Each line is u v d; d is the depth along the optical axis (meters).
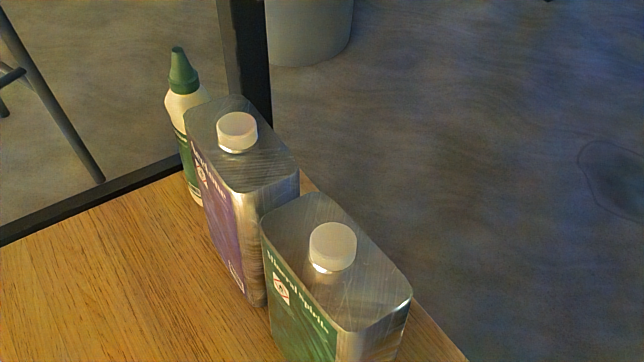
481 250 0.869
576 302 0.811
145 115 1.065
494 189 0.953
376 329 0.357
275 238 0.392
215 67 1.167
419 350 0.523
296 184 0.444
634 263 0.857
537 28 1.279
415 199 0.936
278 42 1.127
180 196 0.644
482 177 0.971
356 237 0.393
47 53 1.193
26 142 1.013
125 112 1.070
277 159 0.443
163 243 0.600
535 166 0.990
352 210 0.918
